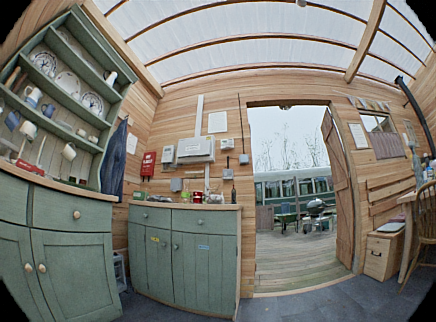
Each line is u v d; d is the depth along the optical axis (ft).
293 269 4.125
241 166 4.089
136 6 2.034
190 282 2.293
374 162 2.920
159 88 5.671
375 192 2.560
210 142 4.248
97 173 2.532
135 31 2.987
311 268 3.758
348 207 3.478
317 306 1.577
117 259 2.513
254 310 2.120
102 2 1.278
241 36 3.541
